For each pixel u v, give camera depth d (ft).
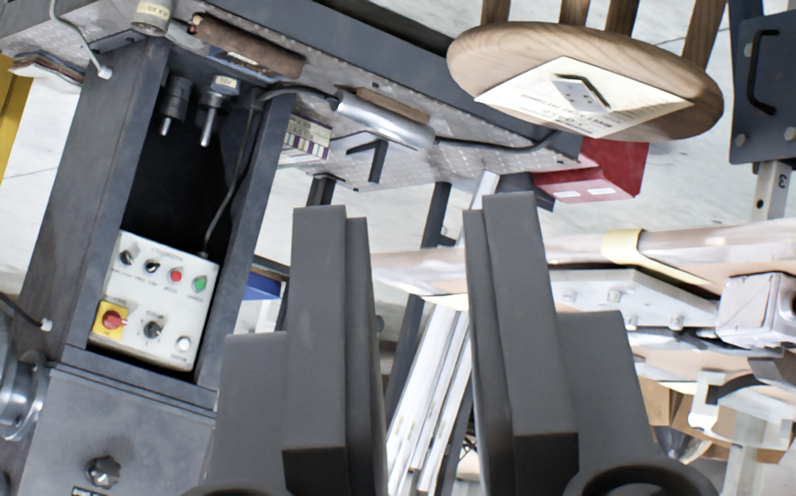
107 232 11.514
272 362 0.549
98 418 11.320
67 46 12.778
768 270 5.152
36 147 18.754
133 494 11.352
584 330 0.549
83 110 12.502
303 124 12.925
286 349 0.510
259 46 11.359
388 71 11.724
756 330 5.096
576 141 12.392
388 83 11.699
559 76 6.013
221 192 12.754
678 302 5.495
